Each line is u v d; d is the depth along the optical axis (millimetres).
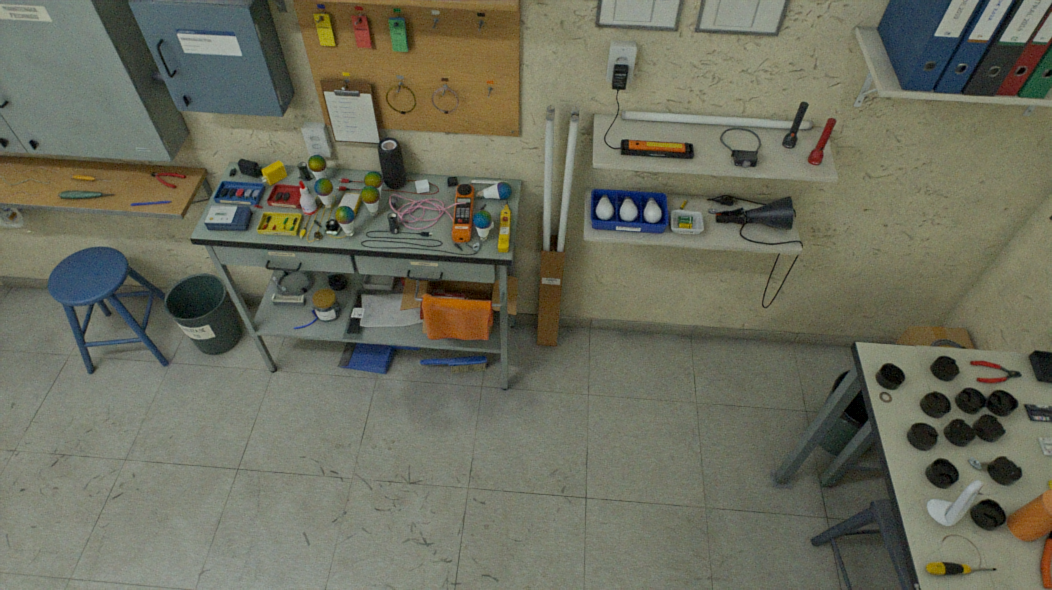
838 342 3032
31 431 2768
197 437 2758
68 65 2032
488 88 2137
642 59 2035
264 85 2067
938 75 1679
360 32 2006
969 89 1693
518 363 2985
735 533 2537
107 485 2631
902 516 1682
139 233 2853
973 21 1567
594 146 2098
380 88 2173
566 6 1926
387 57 2083
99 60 2009
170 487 2628
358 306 2780
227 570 2442
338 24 2010
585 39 2000
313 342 3044
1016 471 1726
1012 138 2144
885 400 1879
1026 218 2394
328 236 2267
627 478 2666
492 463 2699
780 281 2759
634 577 2438
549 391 2901
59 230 2881
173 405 2846
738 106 2135
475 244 2238
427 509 2584
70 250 2981
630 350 3032
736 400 2881
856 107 2103
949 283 2686
